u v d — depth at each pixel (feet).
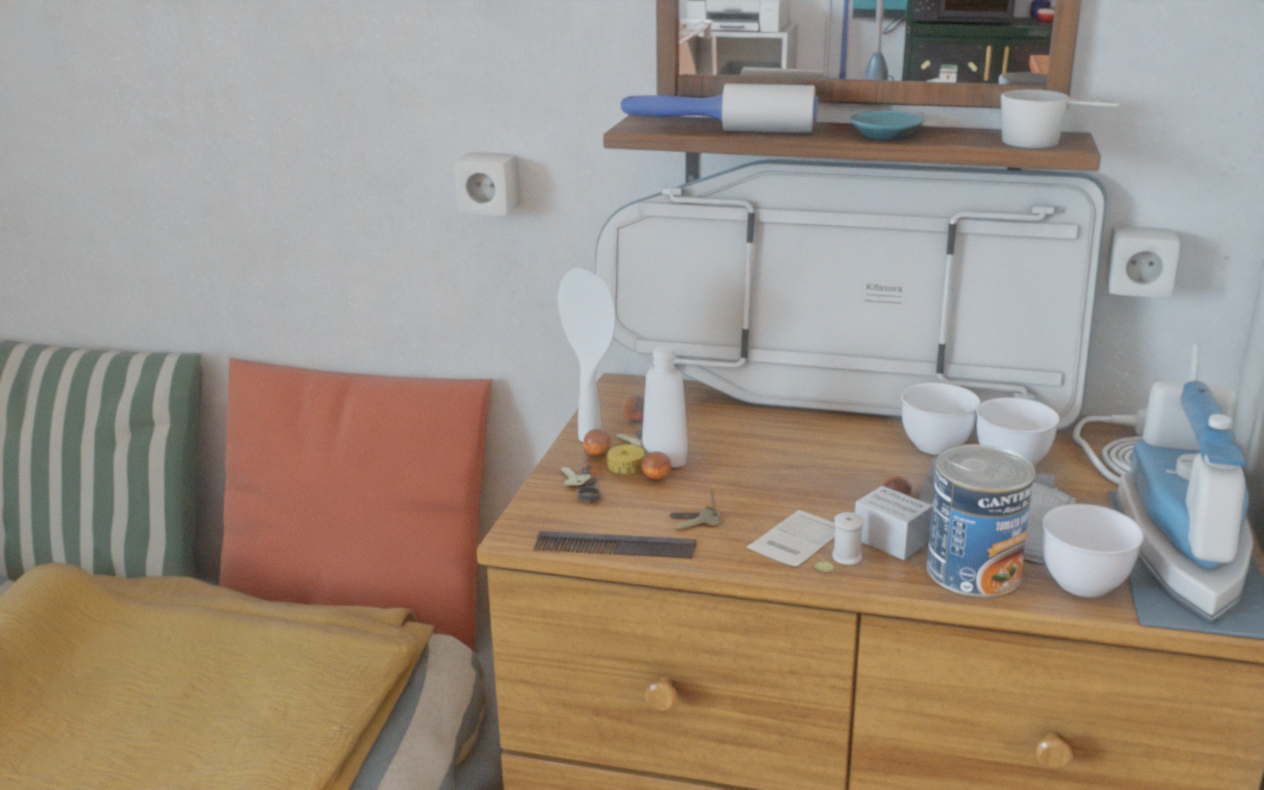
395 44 4.945
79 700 4.459
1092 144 4.259
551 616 3.995
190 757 4.189
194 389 5.678
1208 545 3.499
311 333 5.586
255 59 5.116
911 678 3.763
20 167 5.602
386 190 5.212
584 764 4.237
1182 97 4.335
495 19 4.808
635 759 4.151
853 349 4.759
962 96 4.446
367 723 4.327
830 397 4.818
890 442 4.613
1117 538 3.707
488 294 5.294
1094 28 4.314
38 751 4.219
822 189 4.662
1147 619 3.511
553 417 5.460
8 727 4.316
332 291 5.472
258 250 5.479
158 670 4.586
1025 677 3.667
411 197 5.198
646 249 4.870
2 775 4.103
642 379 5.187
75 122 5.440
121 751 4.208
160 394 5.625
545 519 4.096
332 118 5.139
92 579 4.952
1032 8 4.299
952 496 3.569
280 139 5.235
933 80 4.473
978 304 4.614
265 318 5.613
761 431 4.710
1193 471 3.594
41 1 5.244
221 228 5.479
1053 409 4.629
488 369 5.442
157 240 5.584
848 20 4.460
